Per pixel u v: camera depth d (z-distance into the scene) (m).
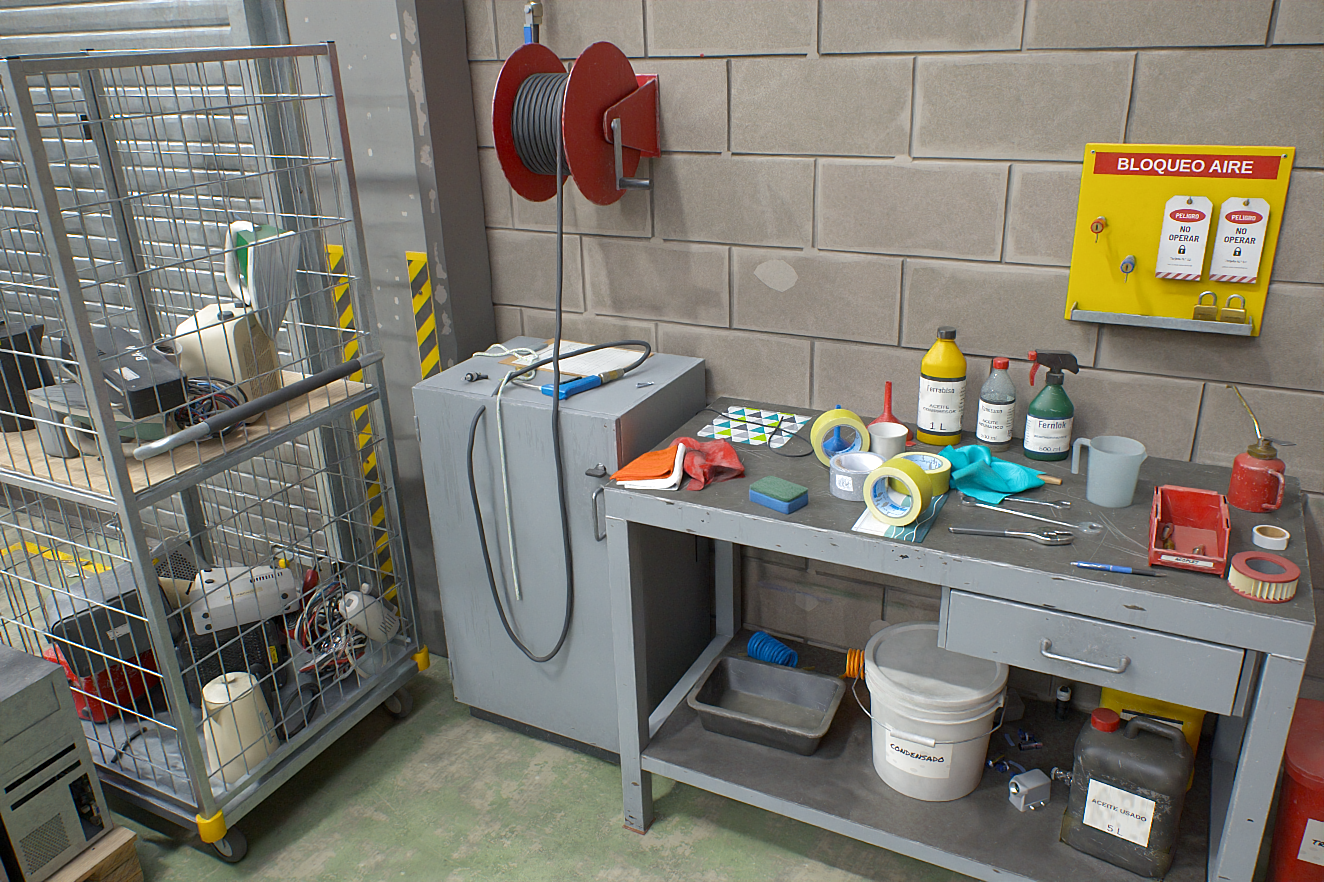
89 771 2.107
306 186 2.821
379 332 2.642
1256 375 1.924
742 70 2.168
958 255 2.100
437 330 2.550
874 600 2.491
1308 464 1.940
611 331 2.563
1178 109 1.829
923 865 2.203
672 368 2.381
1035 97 1.928
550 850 2.280
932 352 2.076
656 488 1.982
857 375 2.300
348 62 2.376
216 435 2.090
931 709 1.961
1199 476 1.953
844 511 1.868
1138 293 1.958
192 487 2.900
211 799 2.134
